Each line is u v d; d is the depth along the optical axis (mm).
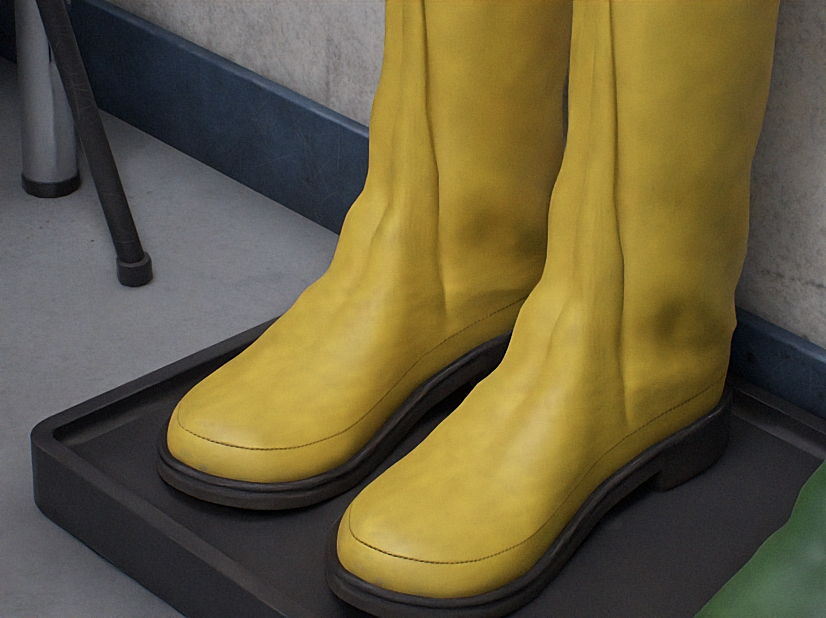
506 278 1409
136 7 1790
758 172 1394
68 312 1575
